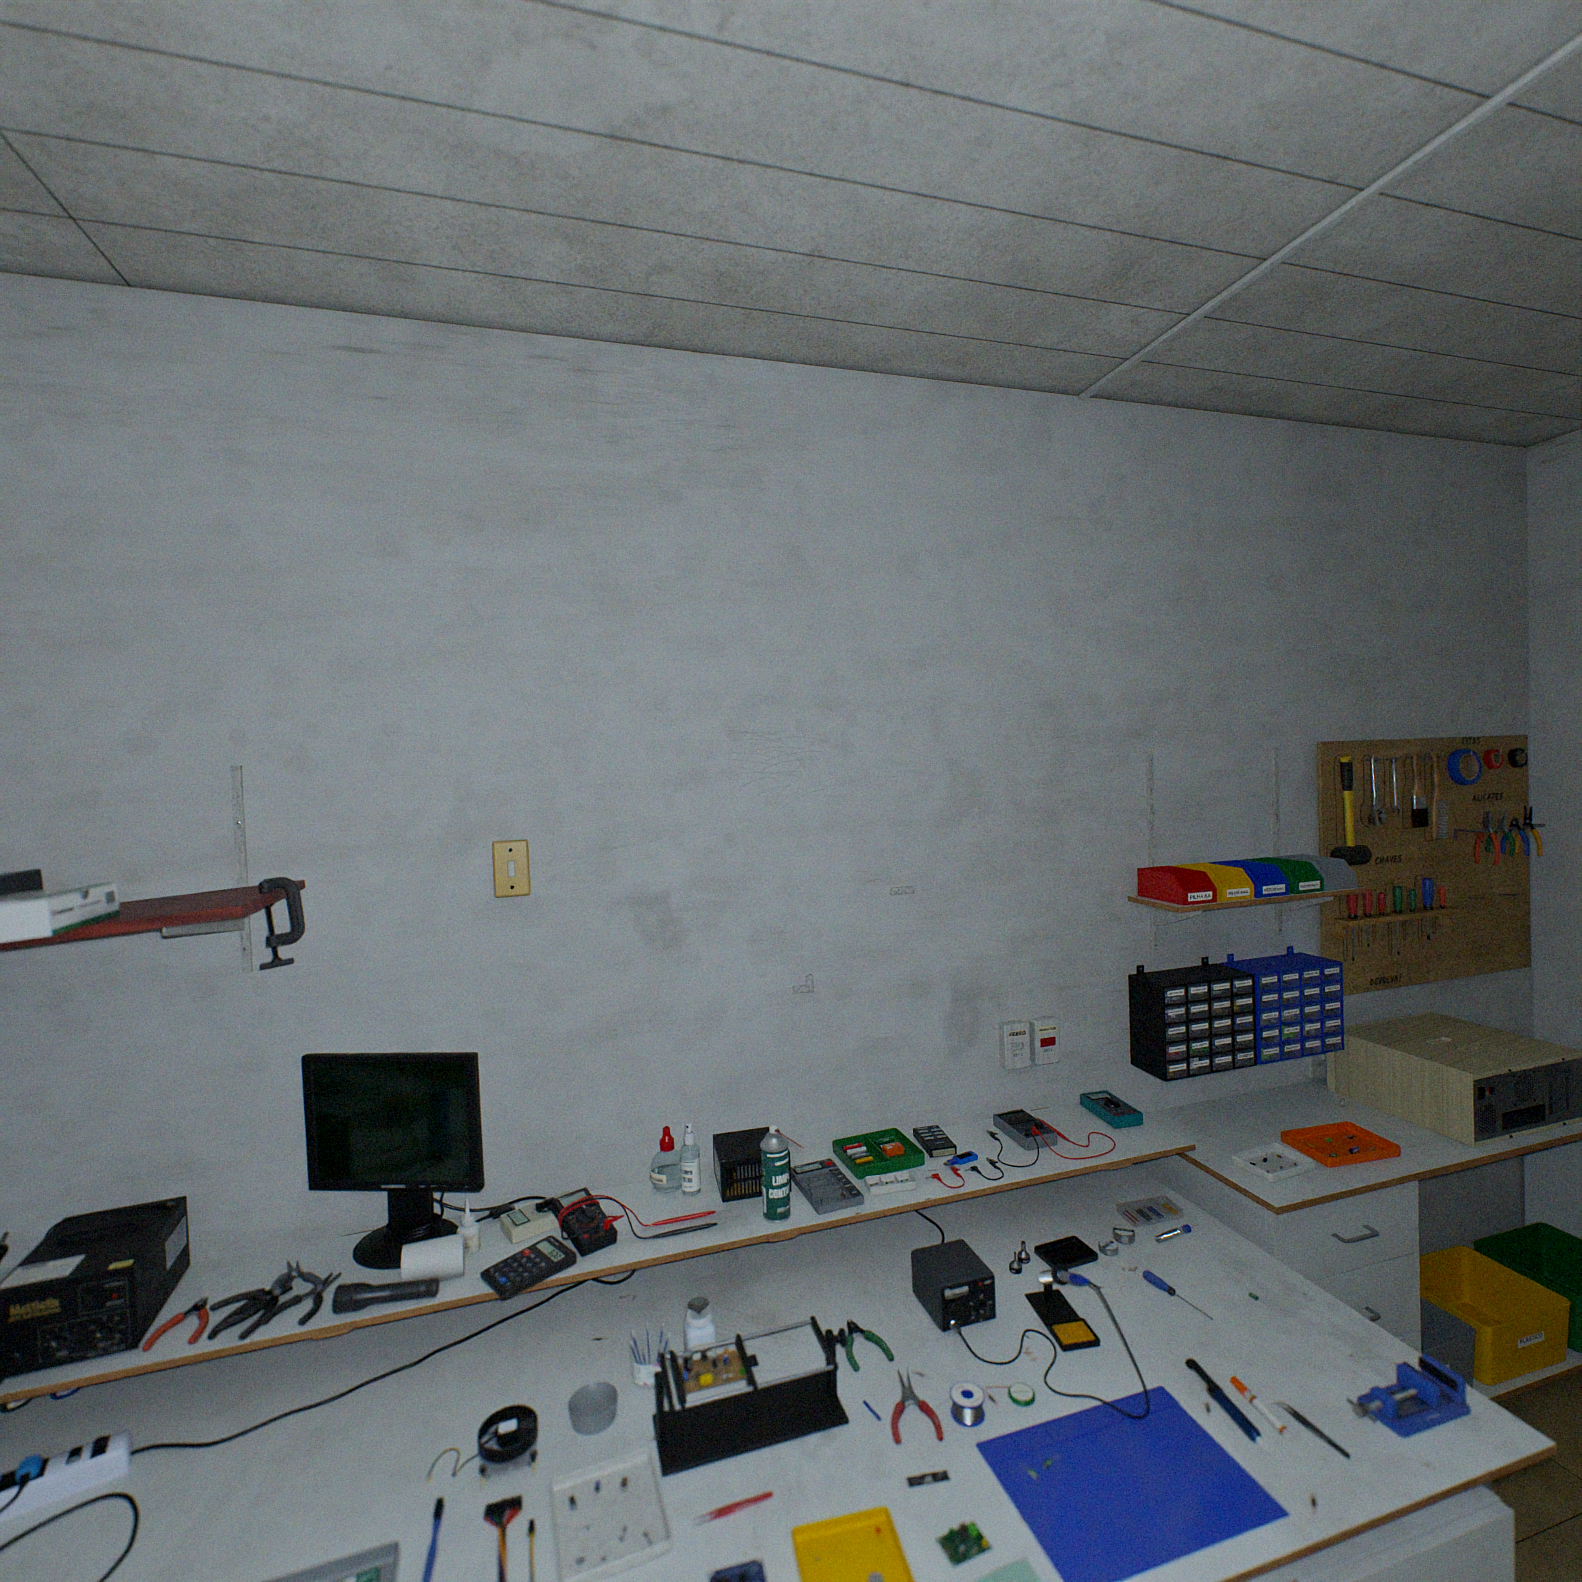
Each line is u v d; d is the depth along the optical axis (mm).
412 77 1119
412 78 1121
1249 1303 1574
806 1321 1414
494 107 1174
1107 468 2211
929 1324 1548
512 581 1768
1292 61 1146
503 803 1769
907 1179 1785
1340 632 2462
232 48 1065
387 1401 1405
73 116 1163
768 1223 1645
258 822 1634
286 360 1637
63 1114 1546
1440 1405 1286
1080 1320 1523
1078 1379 1397
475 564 1746
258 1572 1107
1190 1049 2180
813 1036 1985
